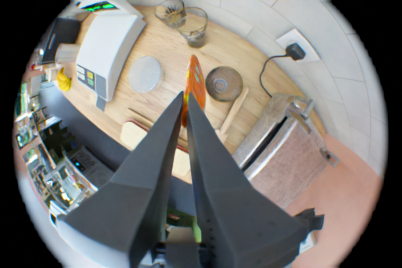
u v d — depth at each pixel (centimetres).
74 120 144.2
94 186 114.4
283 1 5.3
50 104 129.4
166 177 5.0
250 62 30.0
